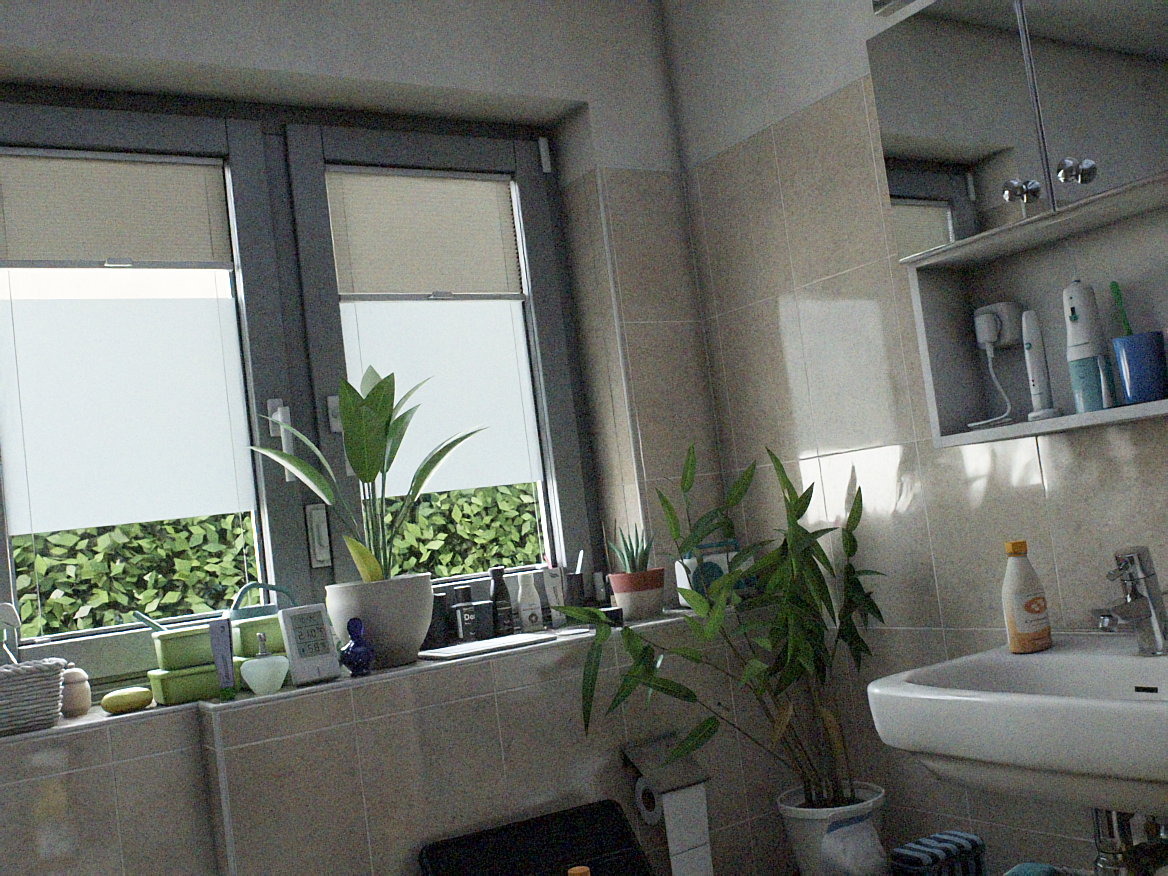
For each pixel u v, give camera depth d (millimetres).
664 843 2139
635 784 2122
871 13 2121
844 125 2198
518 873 1890
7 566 1929
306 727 1818
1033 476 1901
